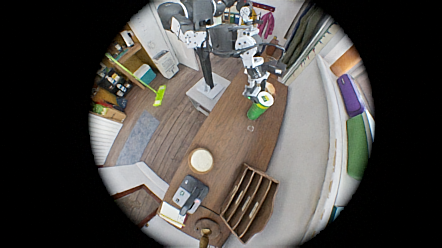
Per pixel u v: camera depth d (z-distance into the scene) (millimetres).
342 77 180
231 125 448
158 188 738
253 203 233
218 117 457
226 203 281
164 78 1507
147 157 982
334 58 231
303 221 106
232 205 270
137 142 1026
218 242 223
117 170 495
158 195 643
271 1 866
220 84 922
